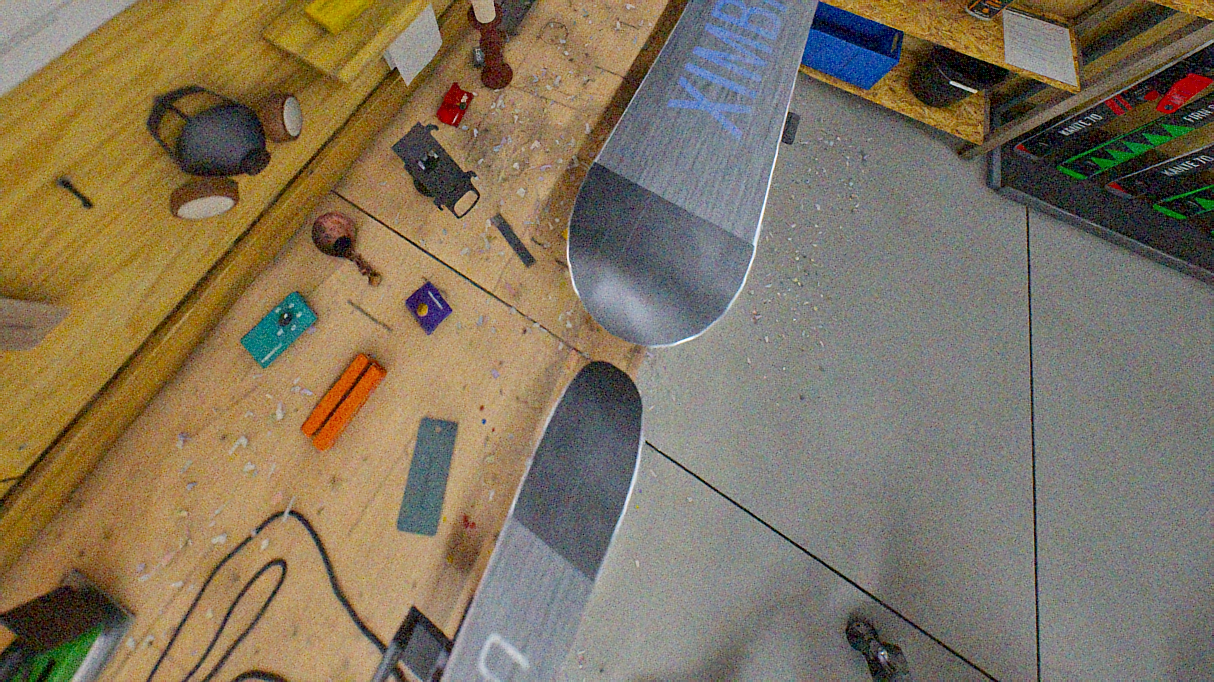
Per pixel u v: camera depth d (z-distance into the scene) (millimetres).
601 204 749
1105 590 1245
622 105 1051
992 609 1224
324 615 612
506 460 702
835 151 1957
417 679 583
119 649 594
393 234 887
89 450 670
